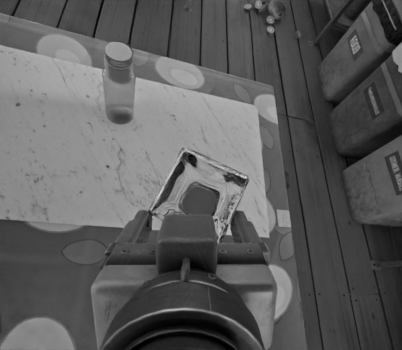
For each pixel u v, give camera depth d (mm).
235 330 75
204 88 388
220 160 344
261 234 320
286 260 319
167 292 80
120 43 240
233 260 118
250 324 80
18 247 236
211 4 1711
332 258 1225
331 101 1687
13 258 232
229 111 384
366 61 1387
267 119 406
